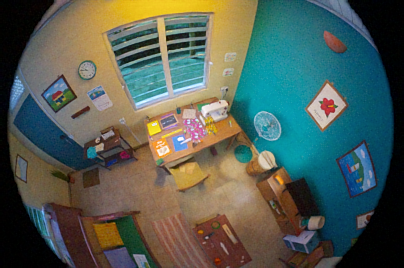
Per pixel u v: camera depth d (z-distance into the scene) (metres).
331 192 0.765
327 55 0.551
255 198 1.828
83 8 0.278
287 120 1.392
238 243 1.091
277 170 1.723
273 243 1.249
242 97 2.173
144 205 1.696
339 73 0.508
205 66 1.600
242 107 2.289
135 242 1.018
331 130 0.780
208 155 2.299
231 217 1.652
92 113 1.195
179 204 1.772
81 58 0.652
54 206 0.586
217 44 1.311
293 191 1.267
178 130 1.707
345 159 0.602
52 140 0.919
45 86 0.470
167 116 1.814
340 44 0.318
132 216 1.333
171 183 1.971
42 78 0.381
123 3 0.495
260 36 1.201
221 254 0.998
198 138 1.649
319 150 0.980
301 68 0.919
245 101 2.135
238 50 1.502
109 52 0.831
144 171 2.053
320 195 0.949
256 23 1.121
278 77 1.281
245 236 1.424
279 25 0.861
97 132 1.465
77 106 0.977
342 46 0.314
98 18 0.472
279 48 1.055
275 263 0.926
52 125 0.811
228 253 0.997
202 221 1.616
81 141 1.371
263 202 1.773
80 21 0.364
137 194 1.793
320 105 0.850
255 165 1.773
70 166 1.544
